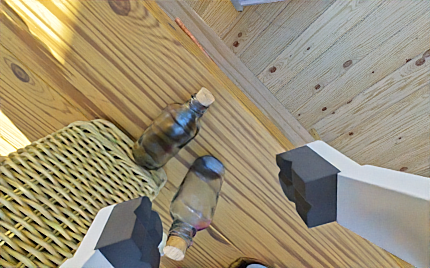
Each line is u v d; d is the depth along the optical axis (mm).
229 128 189
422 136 936
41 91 229
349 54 867
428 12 751
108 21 173
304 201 52
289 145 205
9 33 205
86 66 199
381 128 963
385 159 1023
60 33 190
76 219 140
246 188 215
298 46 902
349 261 223
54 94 226
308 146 58
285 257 246
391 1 763
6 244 118
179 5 786
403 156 994
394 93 889
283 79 979
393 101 903
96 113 222
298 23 865
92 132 182
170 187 244
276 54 939
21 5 188
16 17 195
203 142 203
